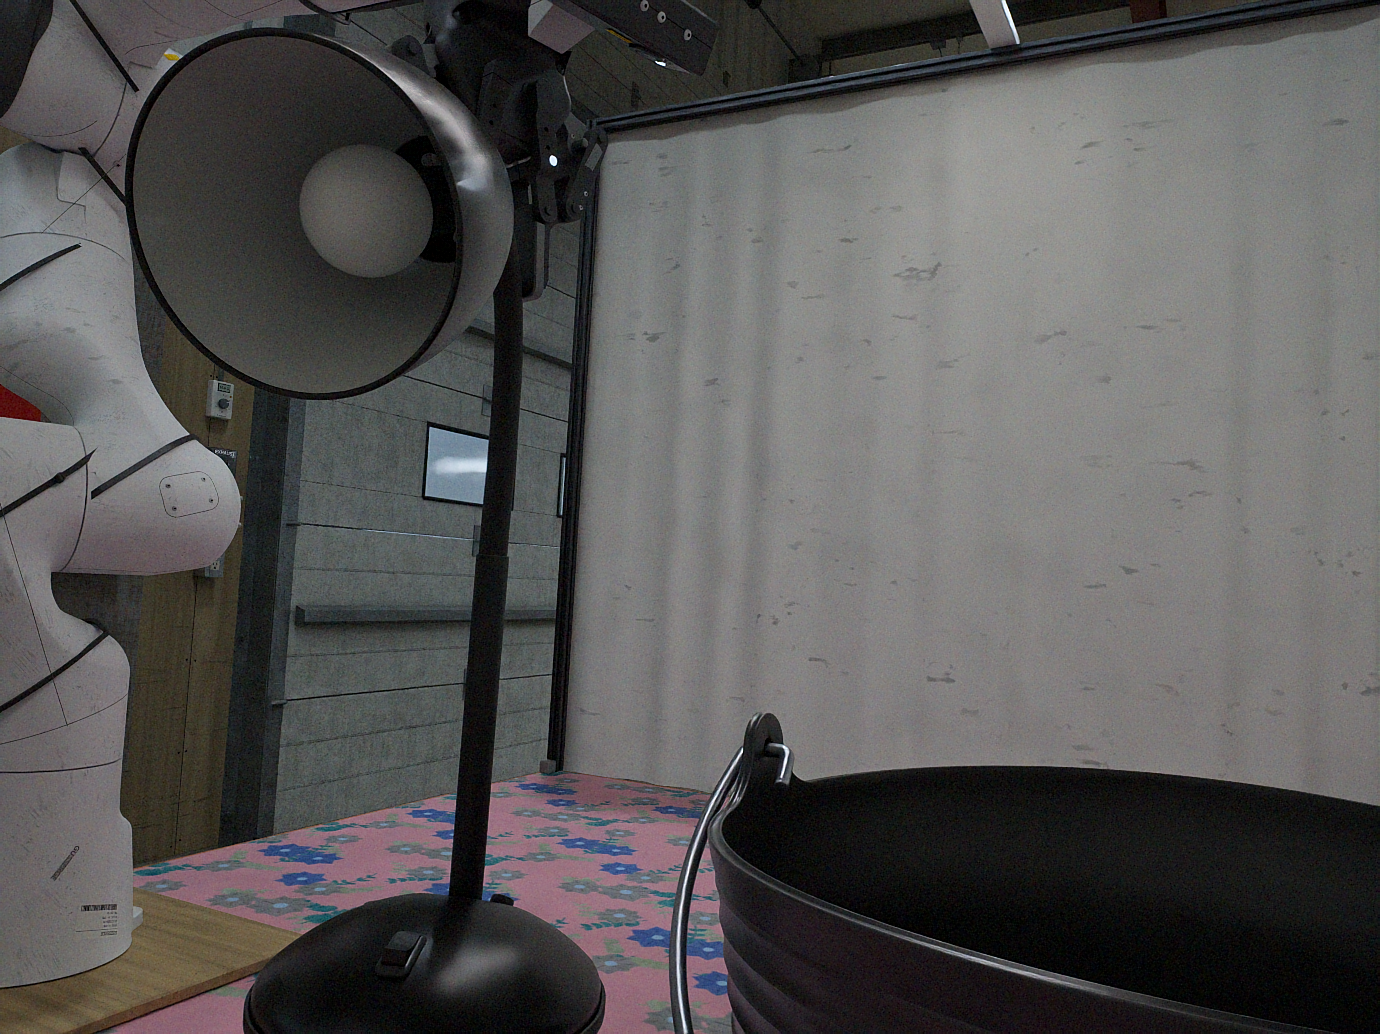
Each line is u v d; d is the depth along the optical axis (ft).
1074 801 1.690
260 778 11.569
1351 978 1.472
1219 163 4.253
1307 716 3.973
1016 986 0.752
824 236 5.026
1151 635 4.255
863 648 4.752
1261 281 4.170
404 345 1.293
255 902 3.092
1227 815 1.619
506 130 1.690
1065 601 4.386
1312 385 4.047
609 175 5.587
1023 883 1.660
